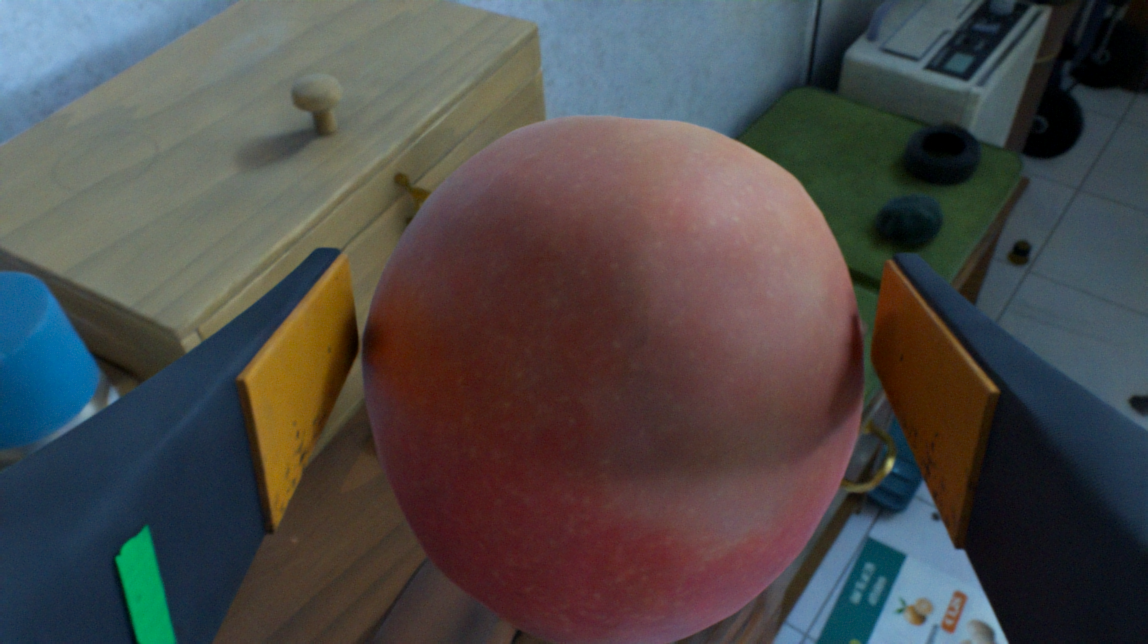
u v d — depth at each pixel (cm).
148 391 9.0
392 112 49.6
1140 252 181.1
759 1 129.8
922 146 130.1
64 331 32.9
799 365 11.4
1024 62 151.3
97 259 42.2
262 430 9.9
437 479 12.0
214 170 46.6
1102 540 7.3
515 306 11.2
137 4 58.0
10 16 52.4
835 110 139.5
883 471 100.3
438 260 12.0
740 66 133.6
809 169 130.5
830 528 136.9
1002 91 145.9
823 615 132.4
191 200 45.0
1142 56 209.2
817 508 12.5
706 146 12.2
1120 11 204.2
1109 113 213.4
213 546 9.0
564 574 11.6
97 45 57.0
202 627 8.8
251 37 55.9
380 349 12.7
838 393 12.0
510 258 11.4
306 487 49.3
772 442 11.2
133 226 43.8
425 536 13.0
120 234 43.4
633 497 11.0
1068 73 204.1
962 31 145.4
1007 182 126.6
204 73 53.2
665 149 11.9
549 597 11.9
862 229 120.6
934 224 115.7
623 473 10.9
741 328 11.0
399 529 47.2
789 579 113.9
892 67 140.2
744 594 12.6
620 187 11.4
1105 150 203.9
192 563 8.5
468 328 11.5
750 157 12.5
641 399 10.8
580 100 103.2
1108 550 7.2
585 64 101.0
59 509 7.2
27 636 6.2
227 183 45.8
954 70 137.7
